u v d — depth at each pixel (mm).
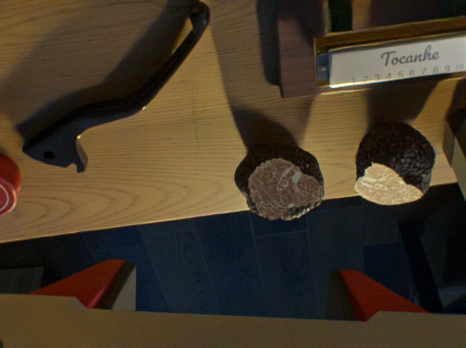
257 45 406
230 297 2107
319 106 444
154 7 383
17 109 432
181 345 65
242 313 2177
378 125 459
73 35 394
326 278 2059
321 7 376
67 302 89
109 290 111
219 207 512
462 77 417
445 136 465
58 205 500
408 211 1848
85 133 450
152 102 434
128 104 418
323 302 2156
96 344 64
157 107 437
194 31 379
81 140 454
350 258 1991
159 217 516
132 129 450
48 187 486
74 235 1846
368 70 360
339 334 69
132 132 452
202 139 460
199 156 471
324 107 445
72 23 388
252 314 2185
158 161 473
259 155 439
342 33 361
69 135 436
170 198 501
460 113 448
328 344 66
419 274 1737
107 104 424
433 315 89
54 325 68
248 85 428
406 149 422
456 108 452
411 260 1772
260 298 2120
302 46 394
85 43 398
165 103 435
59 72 413
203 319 71
